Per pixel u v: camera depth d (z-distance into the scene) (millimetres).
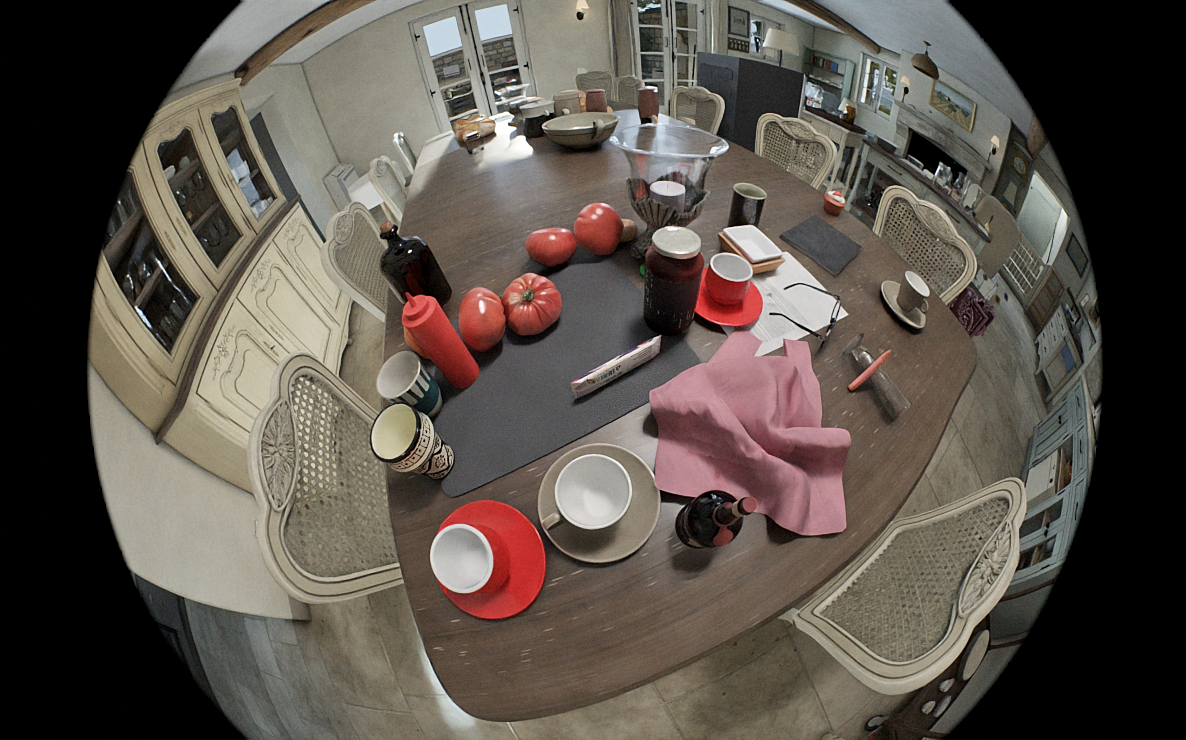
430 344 386
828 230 650
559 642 279
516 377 487
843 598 345
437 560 273
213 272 547
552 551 345
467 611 287
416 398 395
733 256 489
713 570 312
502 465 410
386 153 2731
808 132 833
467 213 834
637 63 2850
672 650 262
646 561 329
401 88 2172
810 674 565
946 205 971
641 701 639
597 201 779
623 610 298
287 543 230
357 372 1522
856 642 206
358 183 1287
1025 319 1169
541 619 297
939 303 500
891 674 102
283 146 1386
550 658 266
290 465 297
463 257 697
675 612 289
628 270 605
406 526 366
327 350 1346
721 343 490
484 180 977
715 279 473
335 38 1099
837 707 412
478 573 310
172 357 315
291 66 952
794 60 3022
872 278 557
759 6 2094
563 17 2137
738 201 585
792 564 297
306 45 807
